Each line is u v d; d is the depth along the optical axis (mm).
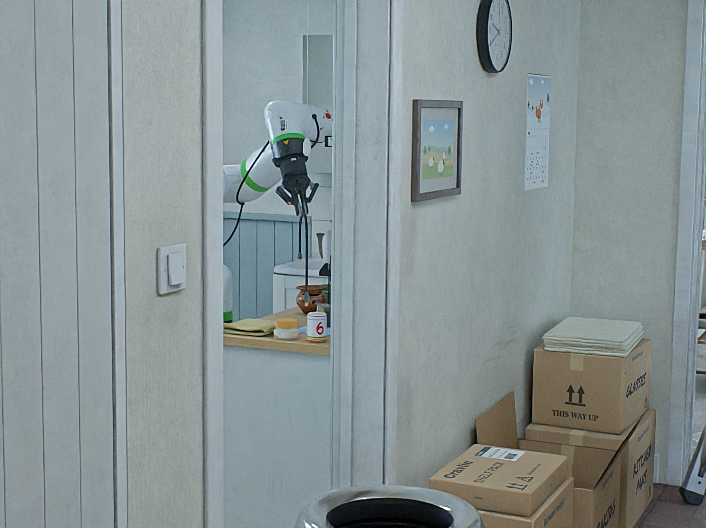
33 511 1929
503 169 4045
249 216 5553
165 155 2199
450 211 3598
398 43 3121
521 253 4297
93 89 2002
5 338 1843
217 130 2332
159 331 2217
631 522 4332
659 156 4764
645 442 4484
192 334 2322
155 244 2188
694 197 4717
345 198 3185
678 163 4736
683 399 4814
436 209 3490
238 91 5534
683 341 4789
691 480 4610
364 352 3221
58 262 1947
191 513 2360
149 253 2172
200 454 2376
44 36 1882
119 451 2127
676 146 4733
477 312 3889
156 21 2147
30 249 1883
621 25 4772
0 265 1823
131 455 2160
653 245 4812
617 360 4247
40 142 1889
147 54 2128
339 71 3164
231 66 5535
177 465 2302
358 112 3153
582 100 4869
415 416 3439
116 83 2052
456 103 3529
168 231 2224
